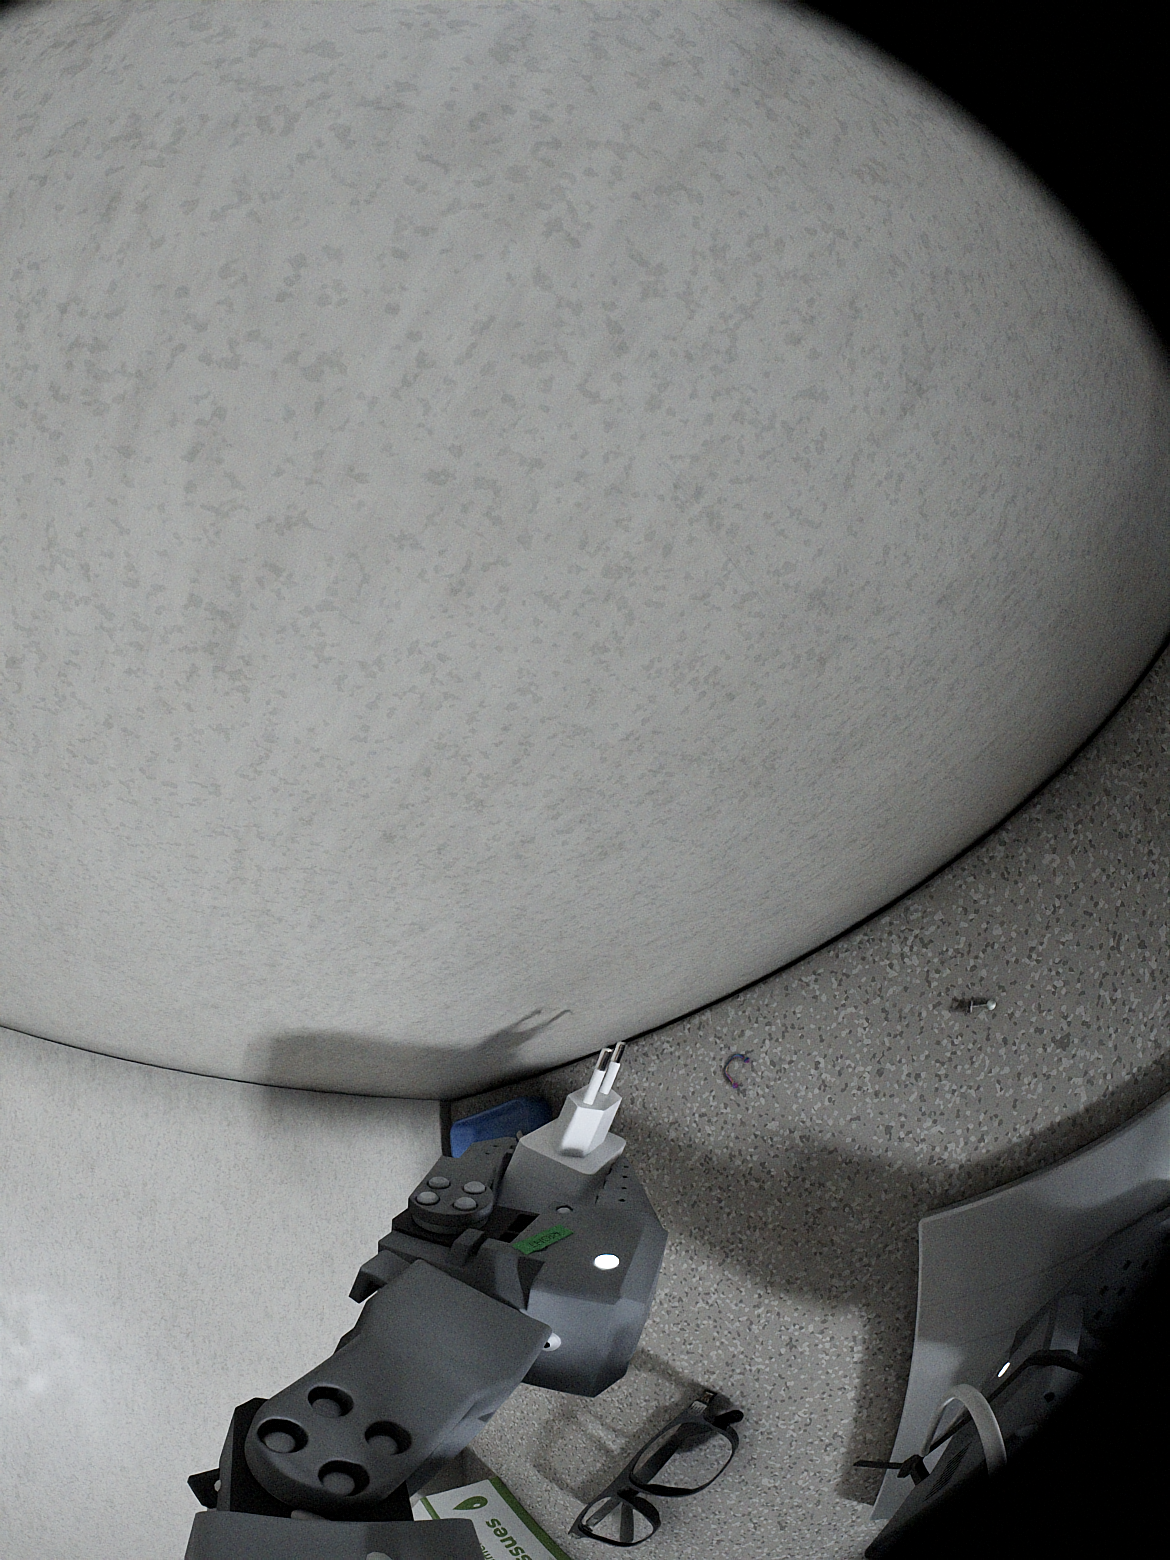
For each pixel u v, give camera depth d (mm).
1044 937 98
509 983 198
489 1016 230
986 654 75
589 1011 235
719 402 51
